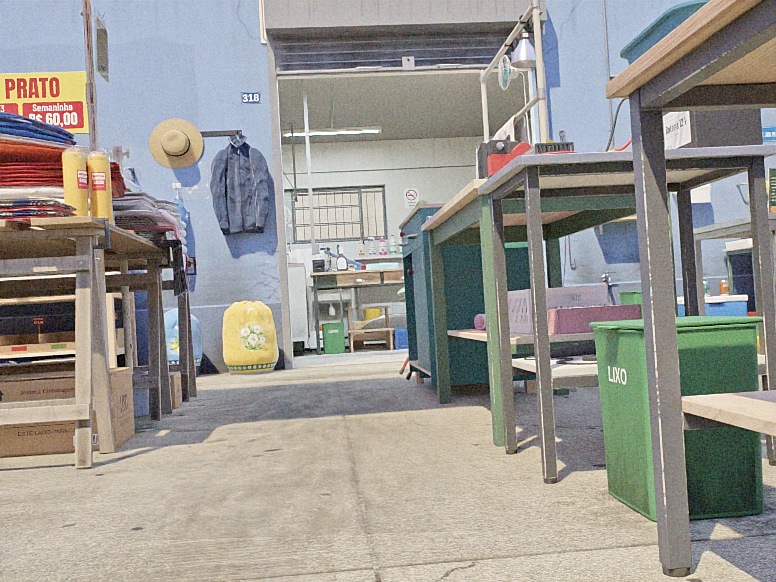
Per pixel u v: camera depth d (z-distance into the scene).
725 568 1.178
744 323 1.493
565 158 1.781
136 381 3.315
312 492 1.840
